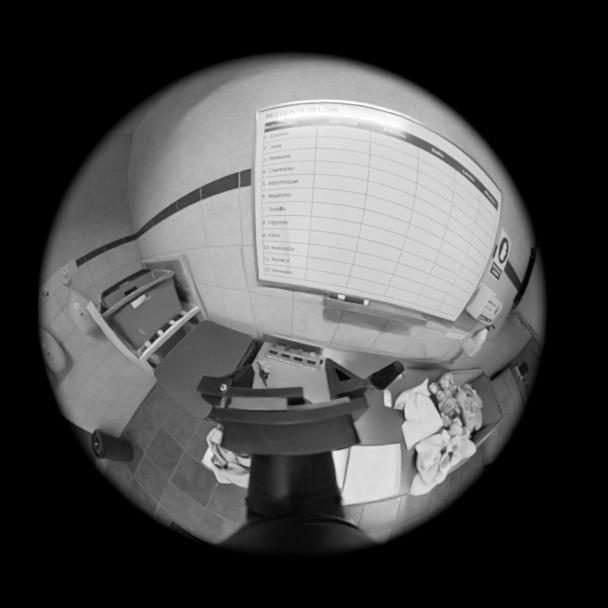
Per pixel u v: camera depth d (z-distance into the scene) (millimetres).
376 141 104
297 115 97
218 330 606
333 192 227
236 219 338
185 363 414
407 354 465
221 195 292
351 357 535
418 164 96
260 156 195
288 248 350
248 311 583
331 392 104
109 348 376
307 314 493
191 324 763
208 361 448
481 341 185
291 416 54
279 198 267
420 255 234
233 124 119
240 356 494
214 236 393
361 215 241
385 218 223
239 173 241
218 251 429
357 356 520
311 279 389
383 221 229
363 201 218
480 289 152
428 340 381
